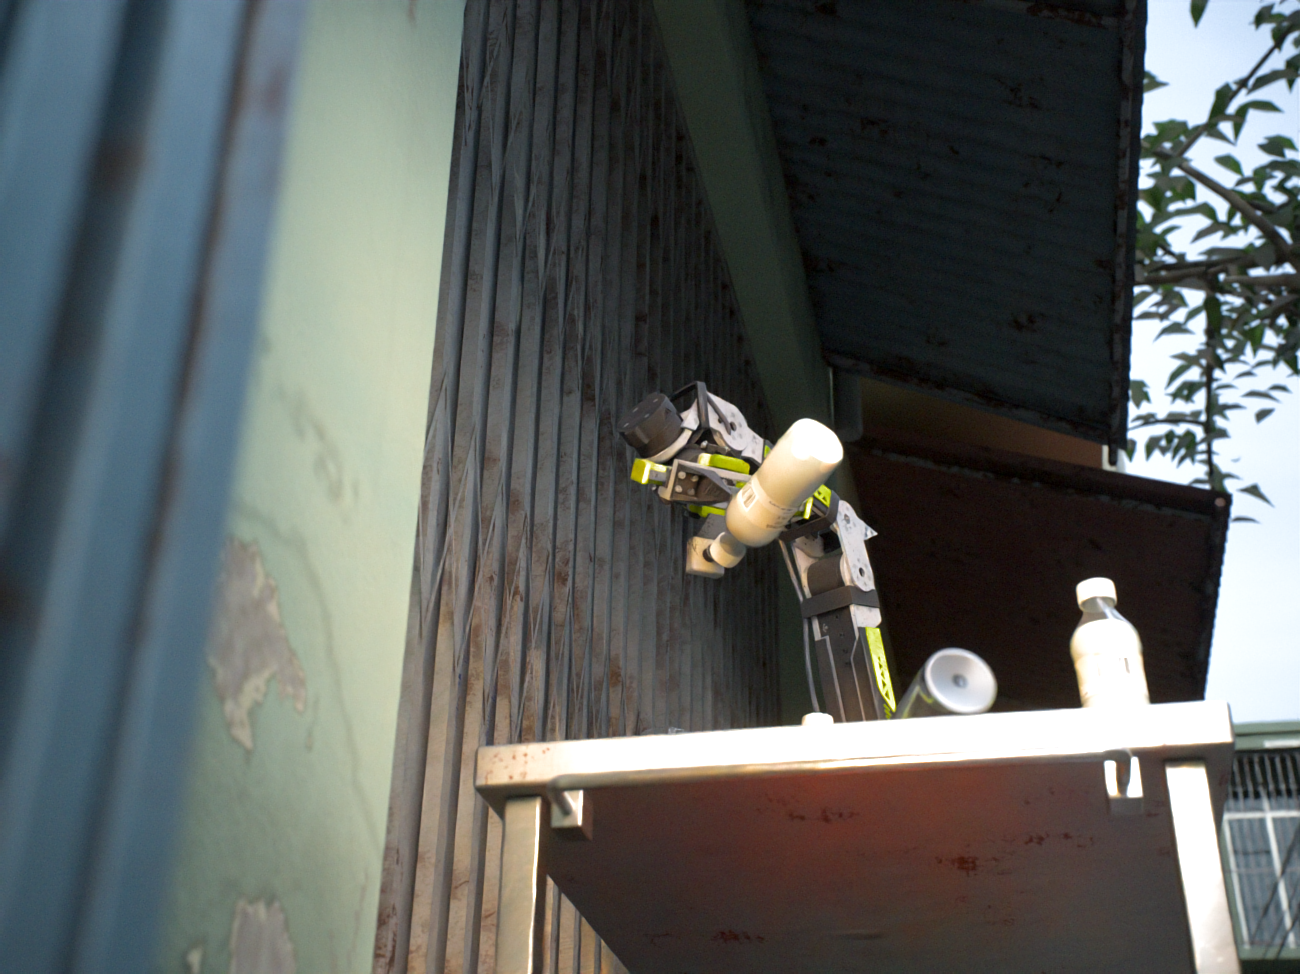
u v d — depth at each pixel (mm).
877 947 1702
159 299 329
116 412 309
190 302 355
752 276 4093
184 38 352
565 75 2588
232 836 977
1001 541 5745
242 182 372
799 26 3848
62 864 279
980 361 4681
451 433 1919
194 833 934
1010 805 1354
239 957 972
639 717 2628
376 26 1355
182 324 338
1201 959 1191
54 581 289
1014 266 4245
